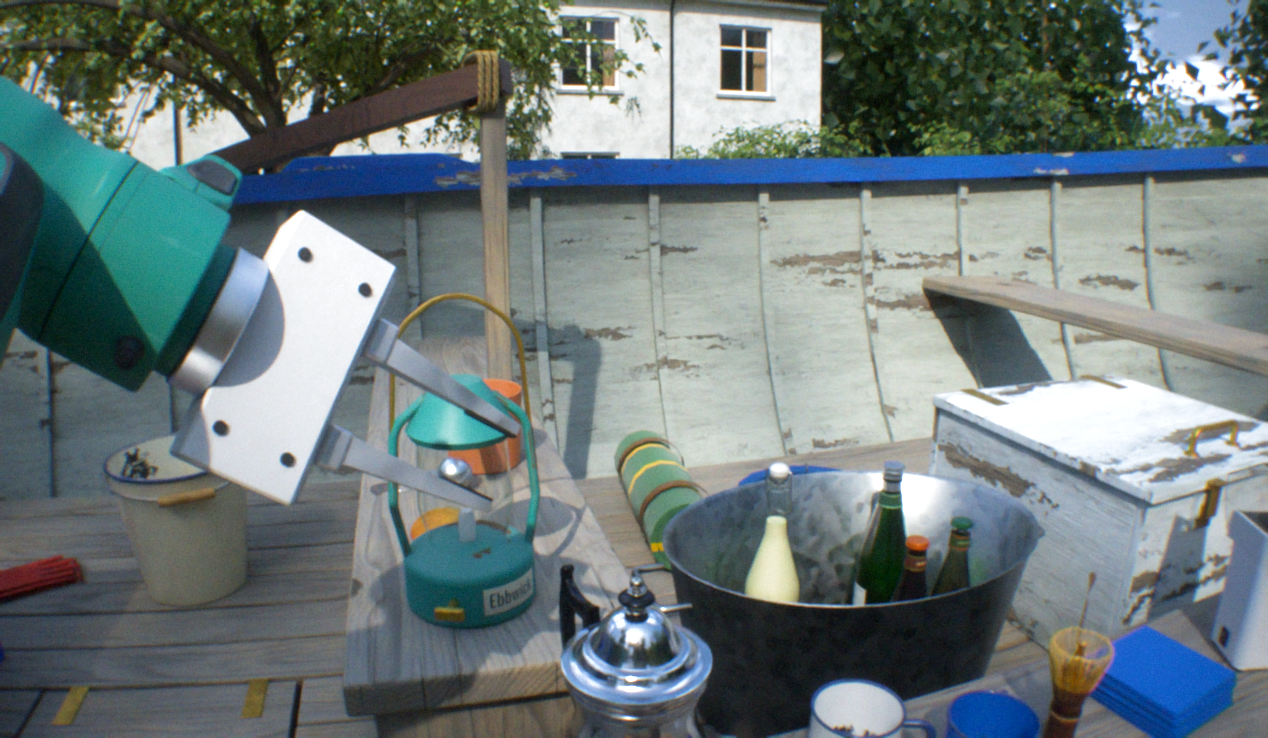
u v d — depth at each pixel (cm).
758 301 213.4
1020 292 190.9
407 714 63.0
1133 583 91.0
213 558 119.7
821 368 214.0
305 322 33.7
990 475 119.0
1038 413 120.0
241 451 31.3
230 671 102.7
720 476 180.3
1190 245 217.5
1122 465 96.1
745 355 211.3
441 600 66.8
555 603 72.1
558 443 194.7
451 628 67.5
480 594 66.8
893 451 194.1
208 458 30.4
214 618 116.3
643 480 147.5
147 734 87.1
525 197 196.2
